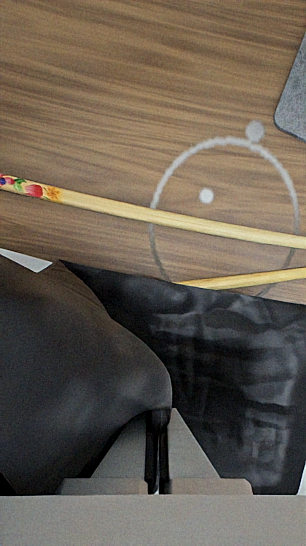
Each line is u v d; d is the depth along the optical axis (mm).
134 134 238
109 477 98
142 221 249
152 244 251
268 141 238
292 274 248
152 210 241
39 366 80
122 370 94
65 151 241
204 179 243
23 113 238
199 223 242
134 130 238
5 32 230
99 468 101
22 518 67
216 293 249
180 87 233
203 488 92
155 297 248
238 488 92
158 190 244
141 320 253
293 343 255
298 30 227
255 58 230
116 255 253
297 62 227
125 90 234
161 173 243
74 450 89
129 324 255
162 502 71
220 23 227
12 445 75
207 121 236
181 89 233
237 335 255
